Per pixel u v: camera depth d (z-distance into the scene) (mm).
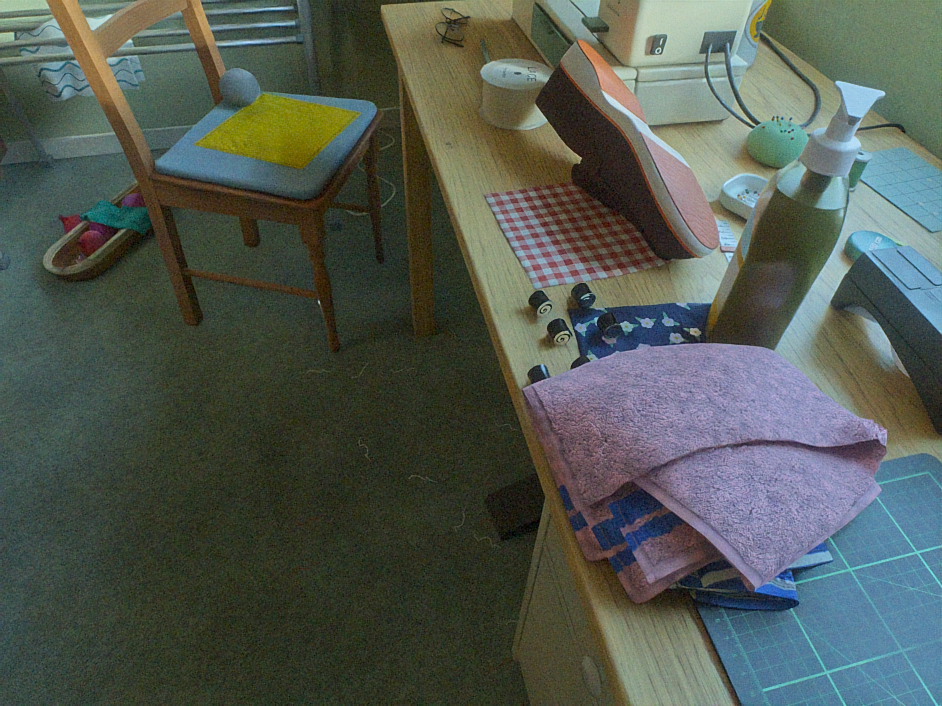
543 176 689
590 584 378
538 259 588
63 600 1091
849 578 380
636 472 372
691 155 728
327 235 1828
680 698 335
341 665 1031
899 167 719
